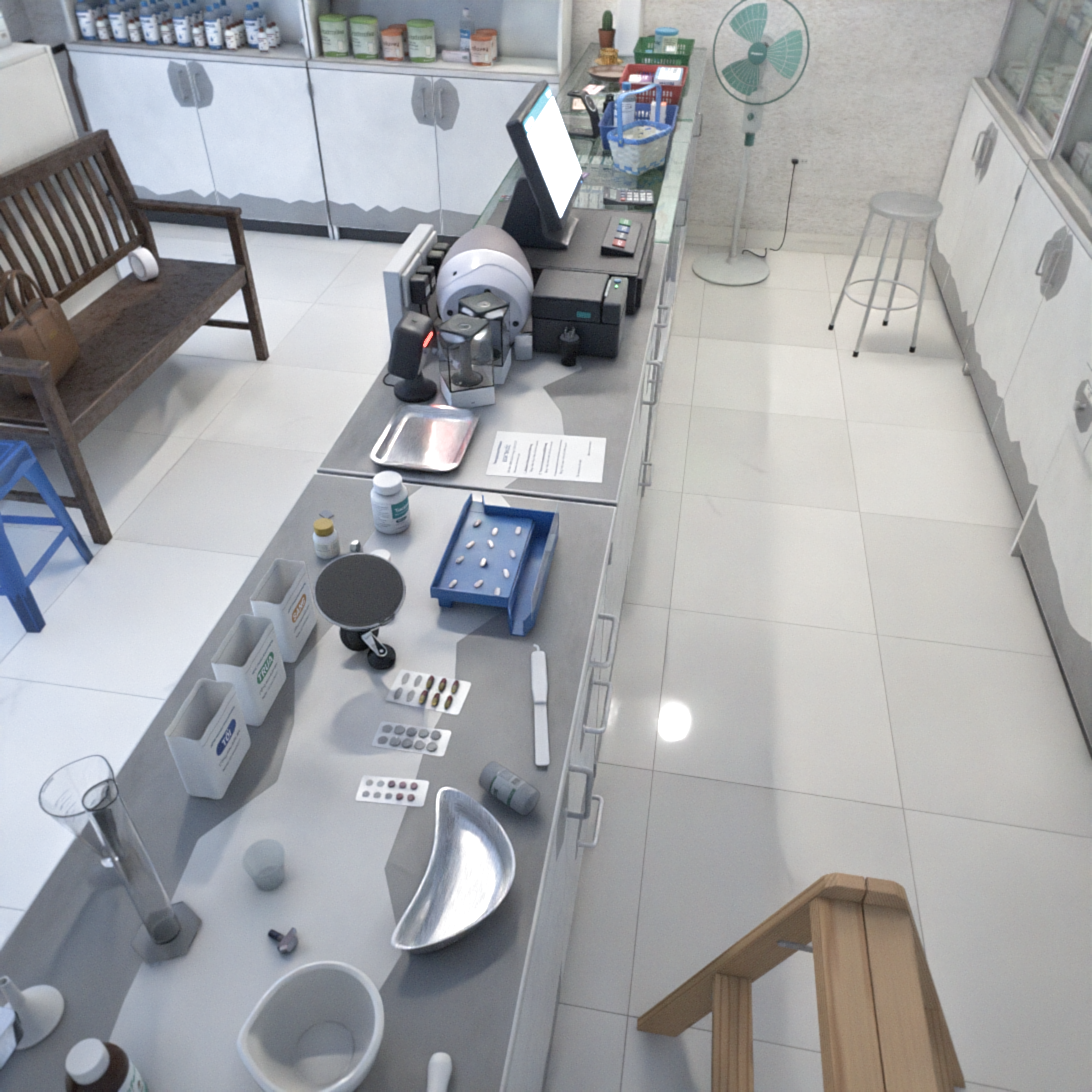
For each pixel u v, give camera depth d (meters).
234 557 2.911
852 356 3.989
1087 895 2.061
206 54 4.435
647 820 2.188
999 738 2.393
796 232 4.830
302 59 4.401
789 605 2.770
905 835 2.167
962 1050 1.806
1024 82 3.916
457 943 0.987
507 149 4.464
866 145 4.526
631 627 2.689
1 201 2.970
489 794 1.132
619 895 2.039
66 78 4.999
